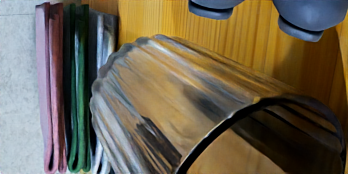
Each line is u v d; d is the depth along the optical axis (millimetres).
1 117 539
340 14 58
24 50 523
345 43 110
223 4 68
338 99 114
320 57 121
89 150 380
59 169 369
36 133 571
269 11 145
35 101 554
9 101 537
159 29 254
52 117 351
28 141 569
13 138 557
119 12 342
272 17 143
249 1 157
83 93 350
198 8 72
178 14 224
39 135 574
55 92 335
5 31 503
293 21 61
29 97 548
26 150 572
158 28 255
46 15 332
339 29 112
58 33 331
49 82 346
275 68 144
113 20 346
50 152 358
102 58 358
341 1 56
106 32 345
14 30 508
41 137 576
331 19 58
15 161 570
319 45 121
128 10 316
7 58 516
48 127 357
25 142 568
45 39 337
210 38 190
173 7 230
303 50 128
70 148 382
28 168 583
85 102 365
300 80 131
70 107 386
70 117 392
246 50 162
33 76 541
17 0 496
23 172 582
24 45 521
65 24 387
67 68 392
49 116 352
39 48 440
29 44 523
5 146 556
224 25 177
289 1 59
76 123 367
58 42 334
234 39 170
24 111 552
